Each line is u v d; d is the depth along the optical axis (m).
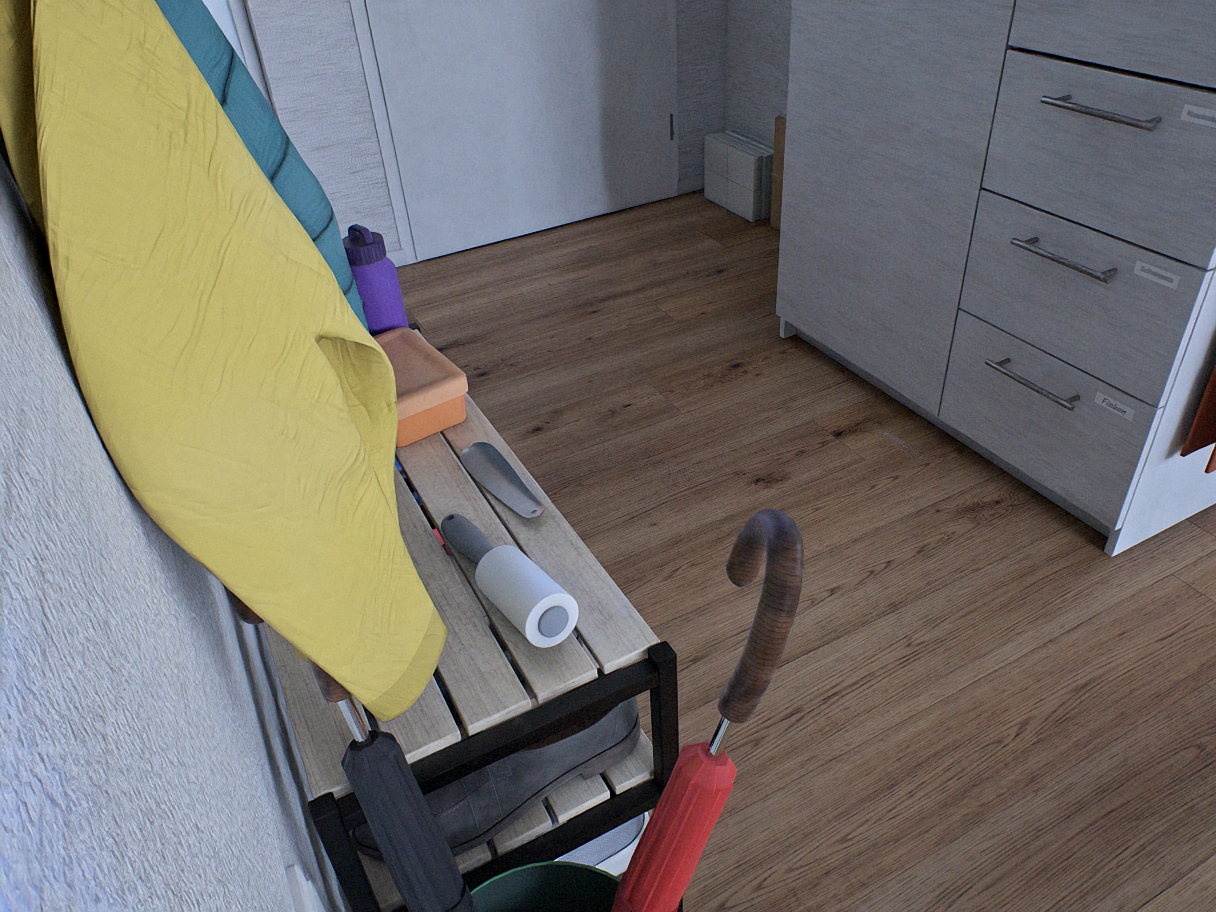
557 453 2.098
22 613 0.249
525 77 2.882
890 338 2.051
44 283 0.482
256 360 0.520
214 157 0.472
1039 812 1.307
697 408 2.216
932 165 1.776
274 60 2.548
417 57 2.698
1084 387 1.626
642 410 2.223
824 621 1.629
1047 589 1.660
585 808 0.877
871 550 1.771
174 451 0.495
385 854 0.673
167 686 0.420
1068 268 1.576
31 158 0.458
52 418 0.380
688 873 0.671
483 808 0.835
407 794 0.664
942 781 1.356
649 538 1.839
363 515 0.609
